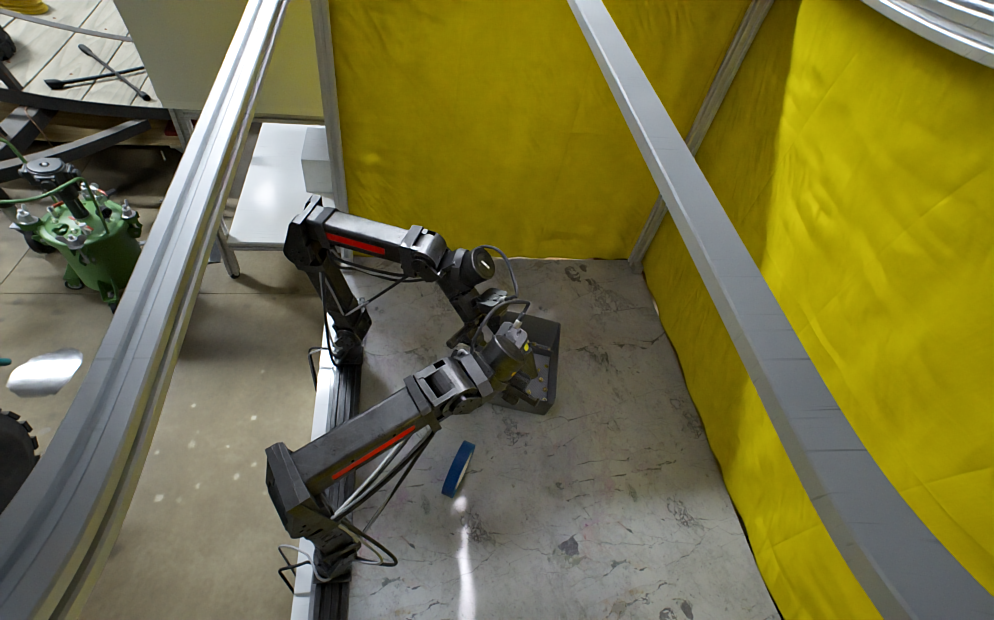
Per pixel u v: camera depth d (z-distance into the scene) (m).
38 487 0.247
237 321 2.247
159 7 1.511
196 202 0.375
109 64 2.621
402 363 1.347
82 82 2.495
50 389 1.967
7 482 1.628
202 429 1.929
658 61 1.191
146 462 1.832
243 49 0.529
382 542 1.072
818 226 0.964
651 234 1.570
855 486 0.274
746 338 0.333
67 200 1.924
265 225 2.304
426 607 1.006
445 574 1.047
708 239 0.388
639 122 0.484
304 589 1.005
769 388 0.312
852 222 0.895
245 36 0.537
